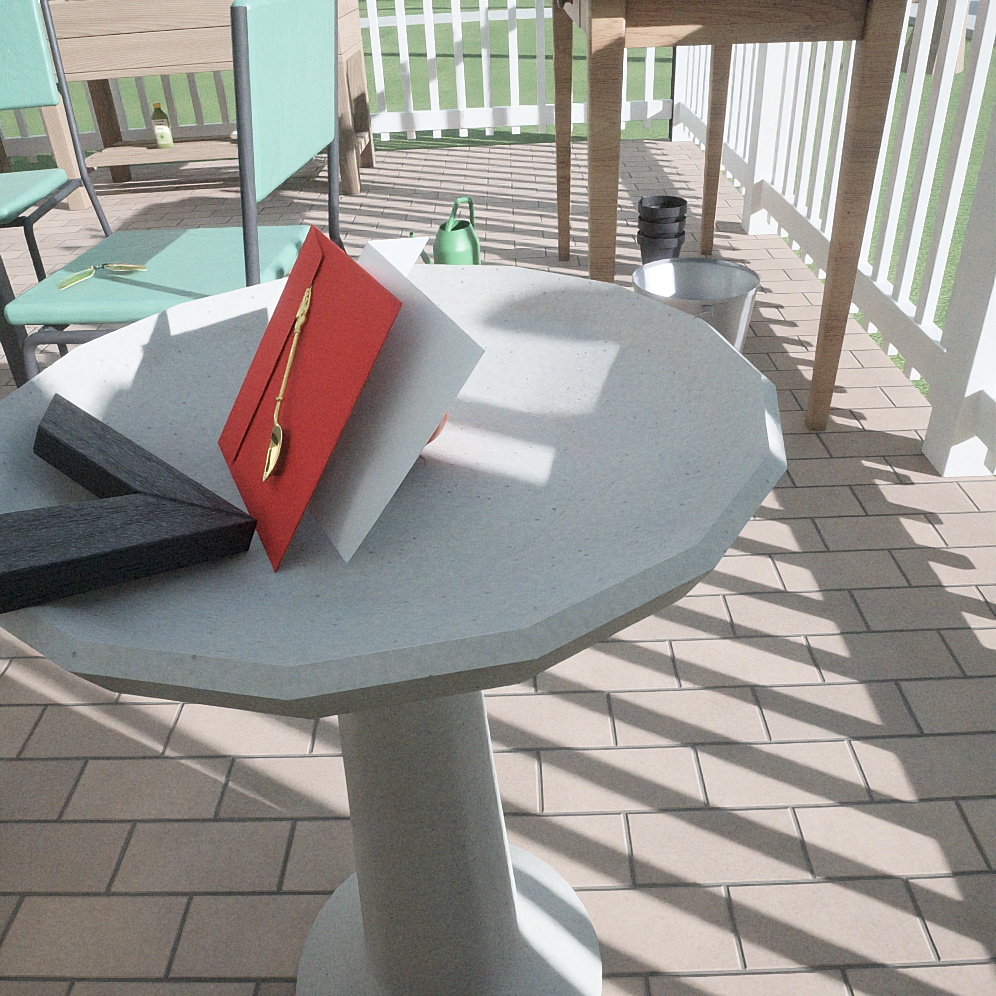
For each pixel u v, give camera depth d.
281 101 1.198
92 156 3.706
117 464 0.480
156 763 1.143
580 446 0.564
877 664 1.232
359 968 0.818
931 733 1.123
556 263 2.749
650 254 2.548
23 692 1.264
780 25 1.390
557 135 2.555
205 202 3.636
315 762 1.135
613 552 0.436
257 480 0.520
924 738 1.117
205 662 0.334
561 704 1.200
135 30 3.274
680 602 1.366
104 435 0.509
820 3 1.372
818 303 2.376
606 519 0.475
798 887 0.954
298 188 3.752
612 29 1.381
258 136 1.130
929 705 1.163
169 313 0.656
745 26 1.392
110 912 0.965
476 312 0.695
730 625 1.316
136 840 1.044
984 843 0.984
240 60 1.049
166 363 0.636
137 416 0.590
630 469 0.517
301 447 0.479
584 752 1.128
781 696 1.191
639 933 0.920
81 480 0.477
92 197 2.228
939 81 1.632
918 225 1.779
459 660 0.334
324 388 0.473
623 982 0.877
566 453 0.563
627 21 1.390
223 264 1.410
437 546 0.485
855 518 1.530
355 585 0.460
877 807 1.034
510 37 3.977
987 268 1.431
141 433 0.579
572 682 1.234
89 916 0.962
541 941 0.841
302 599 0.448
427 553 0.480
